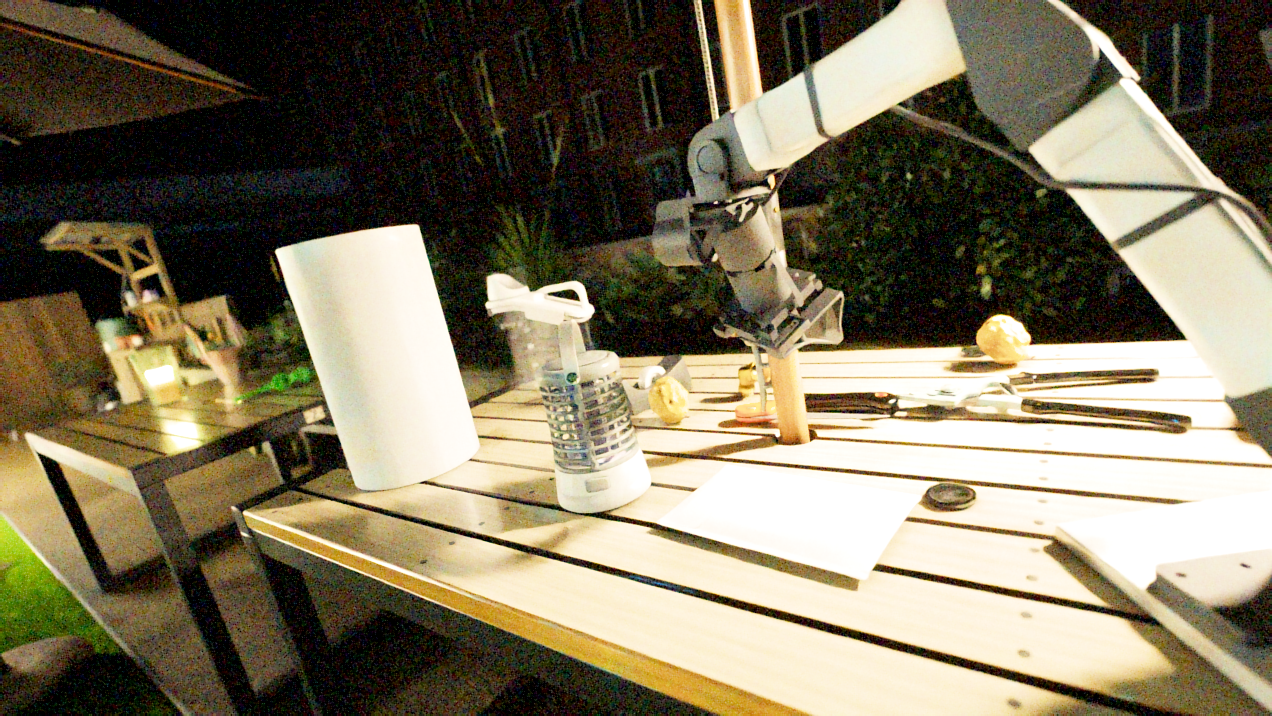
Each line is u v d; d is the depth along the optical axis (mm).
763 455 752
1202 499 494
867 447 715
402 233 873
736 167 528
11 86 2155
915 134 1388
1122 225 367
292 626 1002
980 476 599
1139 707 333
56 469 2397
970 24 371
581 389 661
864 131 1591
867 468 664
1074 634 387
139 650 2016
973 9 367
